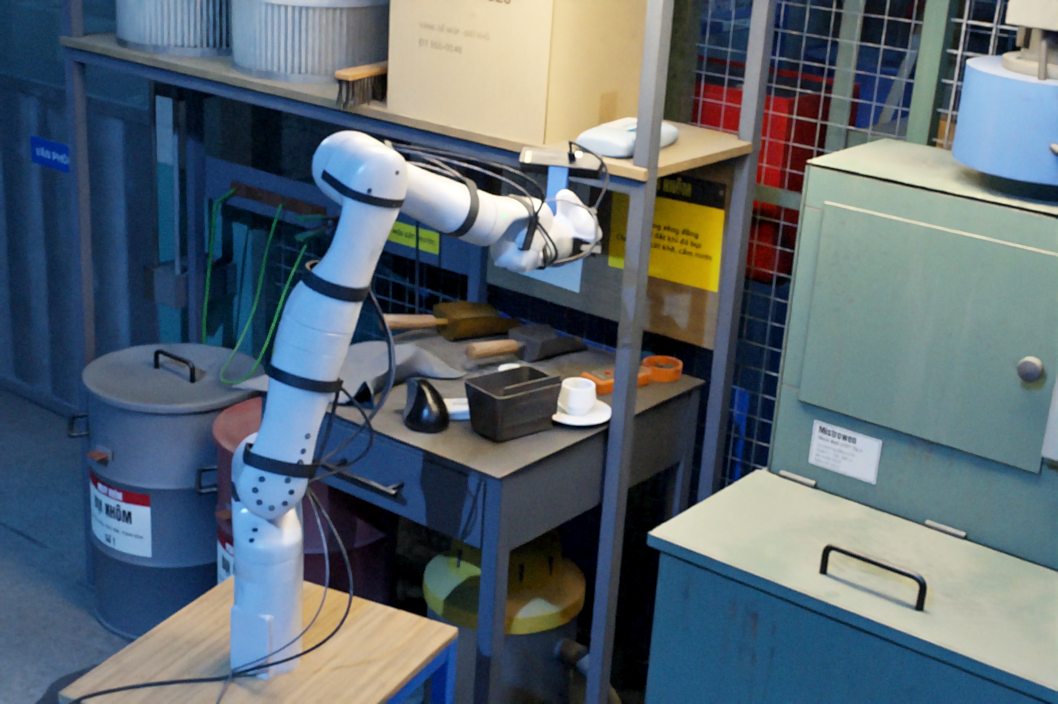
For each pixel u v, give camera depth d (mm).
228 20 3105
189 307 3689
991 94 2048
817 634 2049
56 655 3366
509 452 2455
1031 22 1995
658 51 2339
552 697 2935
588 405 2573
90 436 3367
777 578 2057
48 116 4279
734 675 2151
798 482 2348
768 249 2993
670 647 2210
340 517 3058
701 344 2835
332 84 2898
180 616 2224
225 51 3109
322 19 2869
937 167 2242
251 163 3691
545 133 2515
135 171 4103
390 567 3229
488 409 2467
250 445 2009
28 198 4432
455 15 2563
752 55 2602
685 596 2170
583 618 3493
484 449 2459
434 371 2733
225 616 2232
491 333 2953
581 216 2287
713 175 2731
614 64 2616
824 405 2296
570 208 2293
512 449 2467
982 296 2102
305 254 3919
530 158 2328
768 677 2116
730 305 2751
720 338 2781
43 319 4539
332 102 2771
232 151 3722
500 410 2451
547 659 2889
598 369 2759
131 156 4098
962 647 1916
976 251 2092
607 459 2594
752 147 2648
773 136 2927
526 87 2510
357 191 1860
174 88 3529
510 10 2491
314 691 2064
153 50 3089
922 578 1986
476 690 2530
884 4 5787
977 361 2129
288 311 1934
